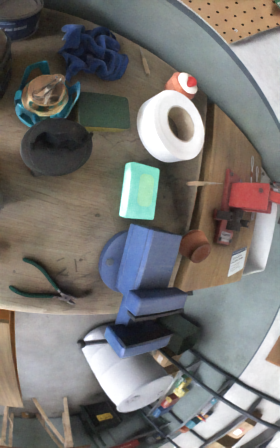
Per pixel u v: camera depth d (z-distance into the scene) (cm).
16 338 103.9
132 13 24.0
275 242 116.8
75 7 22.7
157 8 21.3
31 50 22.9
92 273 33.4
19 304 27.0
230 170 50.5
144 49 34.1
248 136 60.5
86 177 31.3
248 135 59.8
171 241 29.6
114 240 33.3
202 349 142.0
